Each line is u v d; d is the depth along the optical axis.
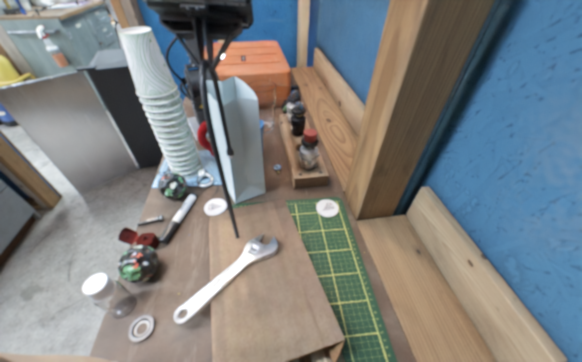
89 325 1.176
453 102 0.424
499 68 0.339
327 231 0.523
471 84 0.385
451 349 0.372
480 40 0.363
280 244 0.479
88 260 1.421
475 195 0.398
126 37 0.419
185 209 0.551
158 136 0.548
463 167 0.416
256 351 0.332
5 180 1.603
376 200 0.513
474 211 0.403
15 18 2.092
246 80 0.844
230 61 0.908
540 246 0.310
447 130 0.443
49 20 2.133
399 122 0.382
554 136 0.284
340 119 0.877
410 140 0.411
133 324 0.391
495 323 0.360
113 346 0.373
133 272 0.408
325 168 0.621
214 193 0.608
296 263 0.441
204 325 0.394
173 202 0.585
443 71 0.334
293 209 0.567
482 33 0.359
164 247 0.497
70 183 1.714
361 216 0.545
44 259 1.425
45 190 1.650
